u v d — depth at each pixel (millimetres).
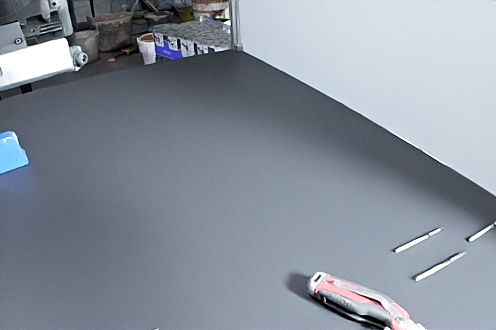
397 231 547
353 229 548
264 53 1057
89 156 689
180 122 785
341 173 651
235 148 707
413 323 416
